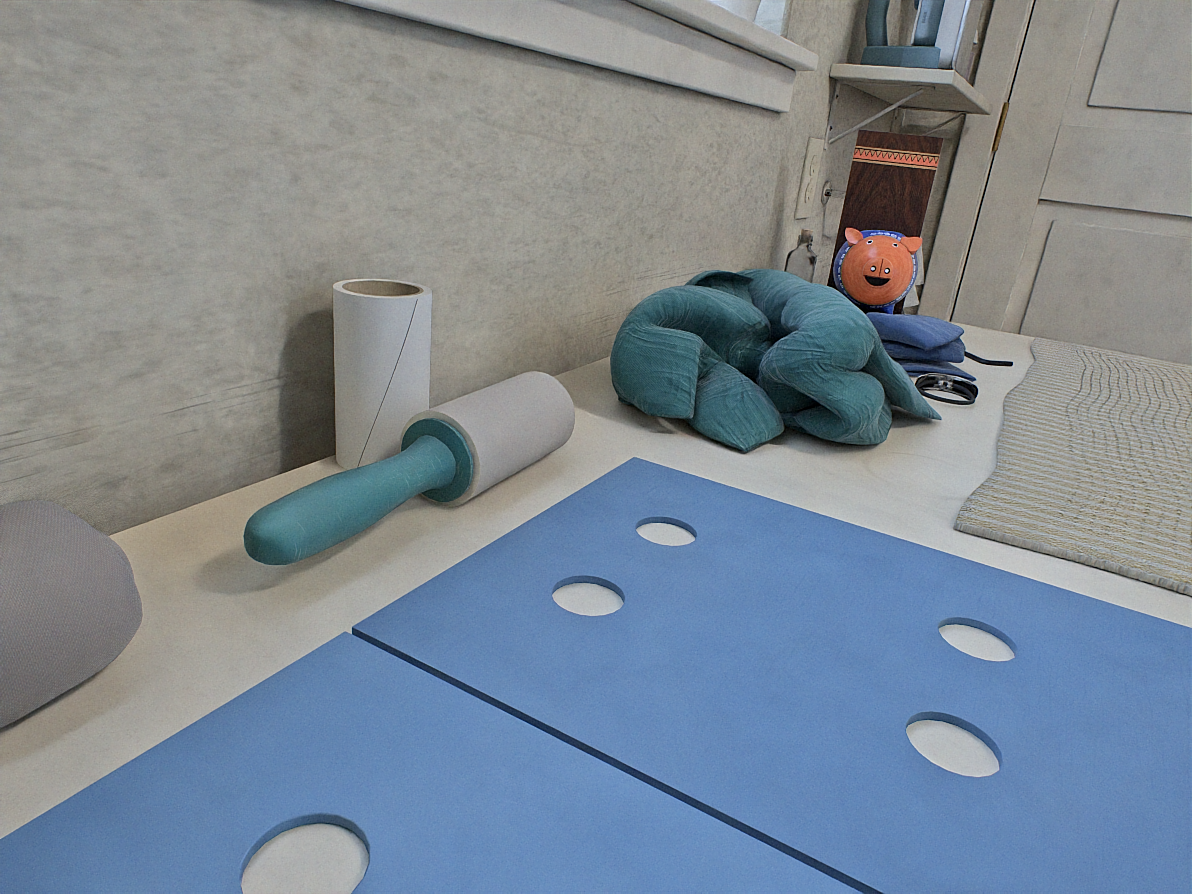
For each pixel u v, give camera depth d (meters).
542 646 0.307
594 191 0.682
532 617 0.325
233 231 0.397
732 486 0.483
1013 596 0.383
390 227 0.488
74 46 0.315
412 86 0.473
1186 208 1.474
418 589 0.336
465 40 0.501
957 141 1.629
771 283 0.670
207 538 0.364
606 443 0.528
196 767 0.235
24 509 0.262
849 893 0.218
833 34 1.125
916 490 0.507
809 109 1.121
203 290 0.391
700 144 0.841
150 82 0.344
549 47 0.557
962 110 1.503
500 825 0.227
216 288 0.397
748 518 0.433
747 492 0.466
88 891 0.196
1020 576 0.403
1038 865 0.233
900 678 0.312
